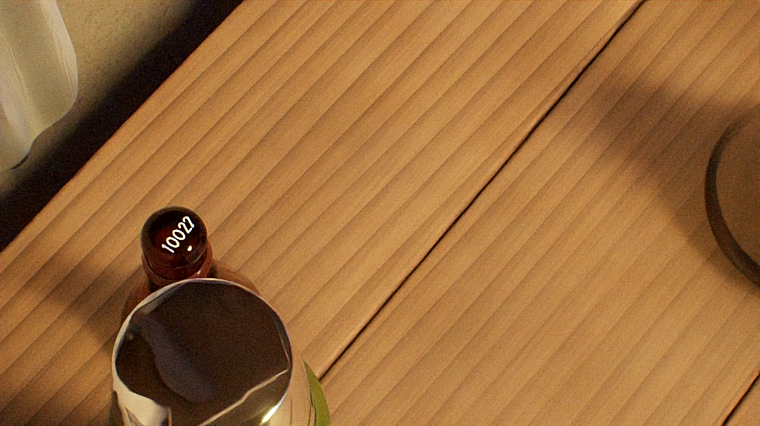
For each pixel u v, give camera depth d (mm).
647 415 728
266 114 785
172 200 766
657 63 801
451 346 740
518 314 746
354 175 773
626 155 780
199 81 792
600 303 749
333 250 757
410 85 793
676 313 748
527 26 808
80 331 739
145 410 474
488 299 749
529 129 786
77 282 748
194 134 780
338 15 808
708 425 726
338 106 788
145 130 781
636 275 755
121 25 956
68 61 770
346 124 784
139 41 988
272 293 748
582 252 759
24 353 734
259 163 775
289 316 744
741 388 734
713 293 752
